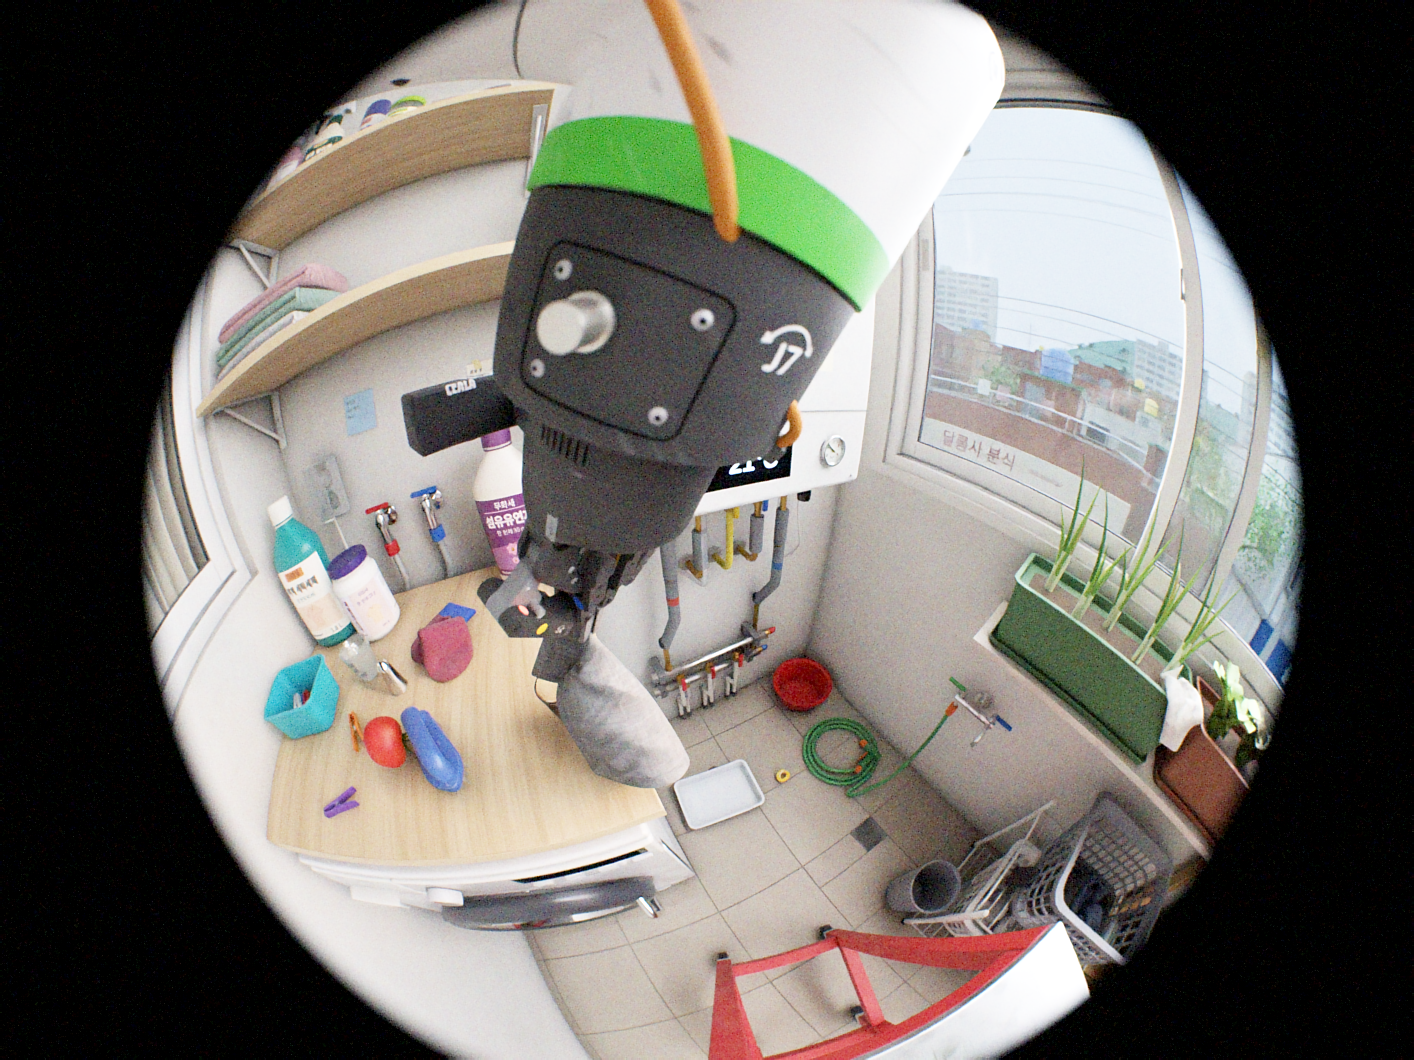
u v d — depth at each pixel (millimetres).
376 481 417
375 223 172
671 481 96
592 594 150
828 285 52
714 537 910
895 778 937
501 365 62
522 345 55
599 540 105
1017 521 575
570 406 61
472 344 427
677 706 1198
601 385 58
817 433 567
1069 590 439
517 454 450
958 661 770
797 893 621
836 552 1166
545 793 240
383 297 190
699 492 114
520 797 230
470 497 550
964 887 462
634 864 317
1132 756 181
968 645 735
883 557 973
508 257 250
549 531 104
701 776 981
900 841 719
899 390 779
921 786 884
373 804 149
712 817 870
